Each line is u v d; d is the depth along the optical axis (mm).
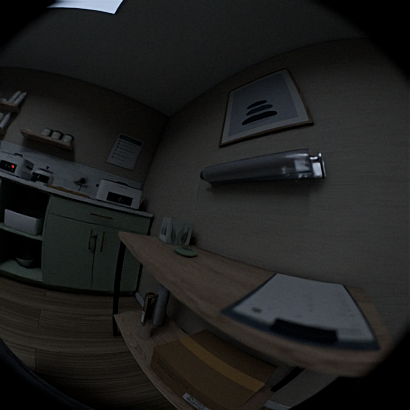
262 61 677
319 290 198
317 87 353
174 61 869
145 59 832
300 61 401
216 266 389
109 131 1378
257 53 611
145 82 1183
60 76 763
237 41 535
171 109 1679
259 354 266
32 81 510
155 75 1073
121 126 1459
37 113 759
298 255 361
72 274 753
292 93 459
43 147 919
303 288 222
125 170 1546
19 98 453
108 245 956
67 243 760
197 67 929
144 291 1010
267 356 241
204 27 434
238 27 379
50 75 655
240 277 310
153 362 244
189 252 451
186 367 196
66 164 1116
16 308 232
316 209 356
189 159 1036
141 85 1232
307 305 144
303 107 415
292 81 455
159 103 1570
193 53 752
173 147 1347
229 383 124
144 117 1629
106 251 943
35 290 511
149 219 1169
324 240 310
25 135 688
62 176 1100
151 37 550
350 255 229
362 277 171
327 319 89
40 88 650
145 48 683
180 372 172
